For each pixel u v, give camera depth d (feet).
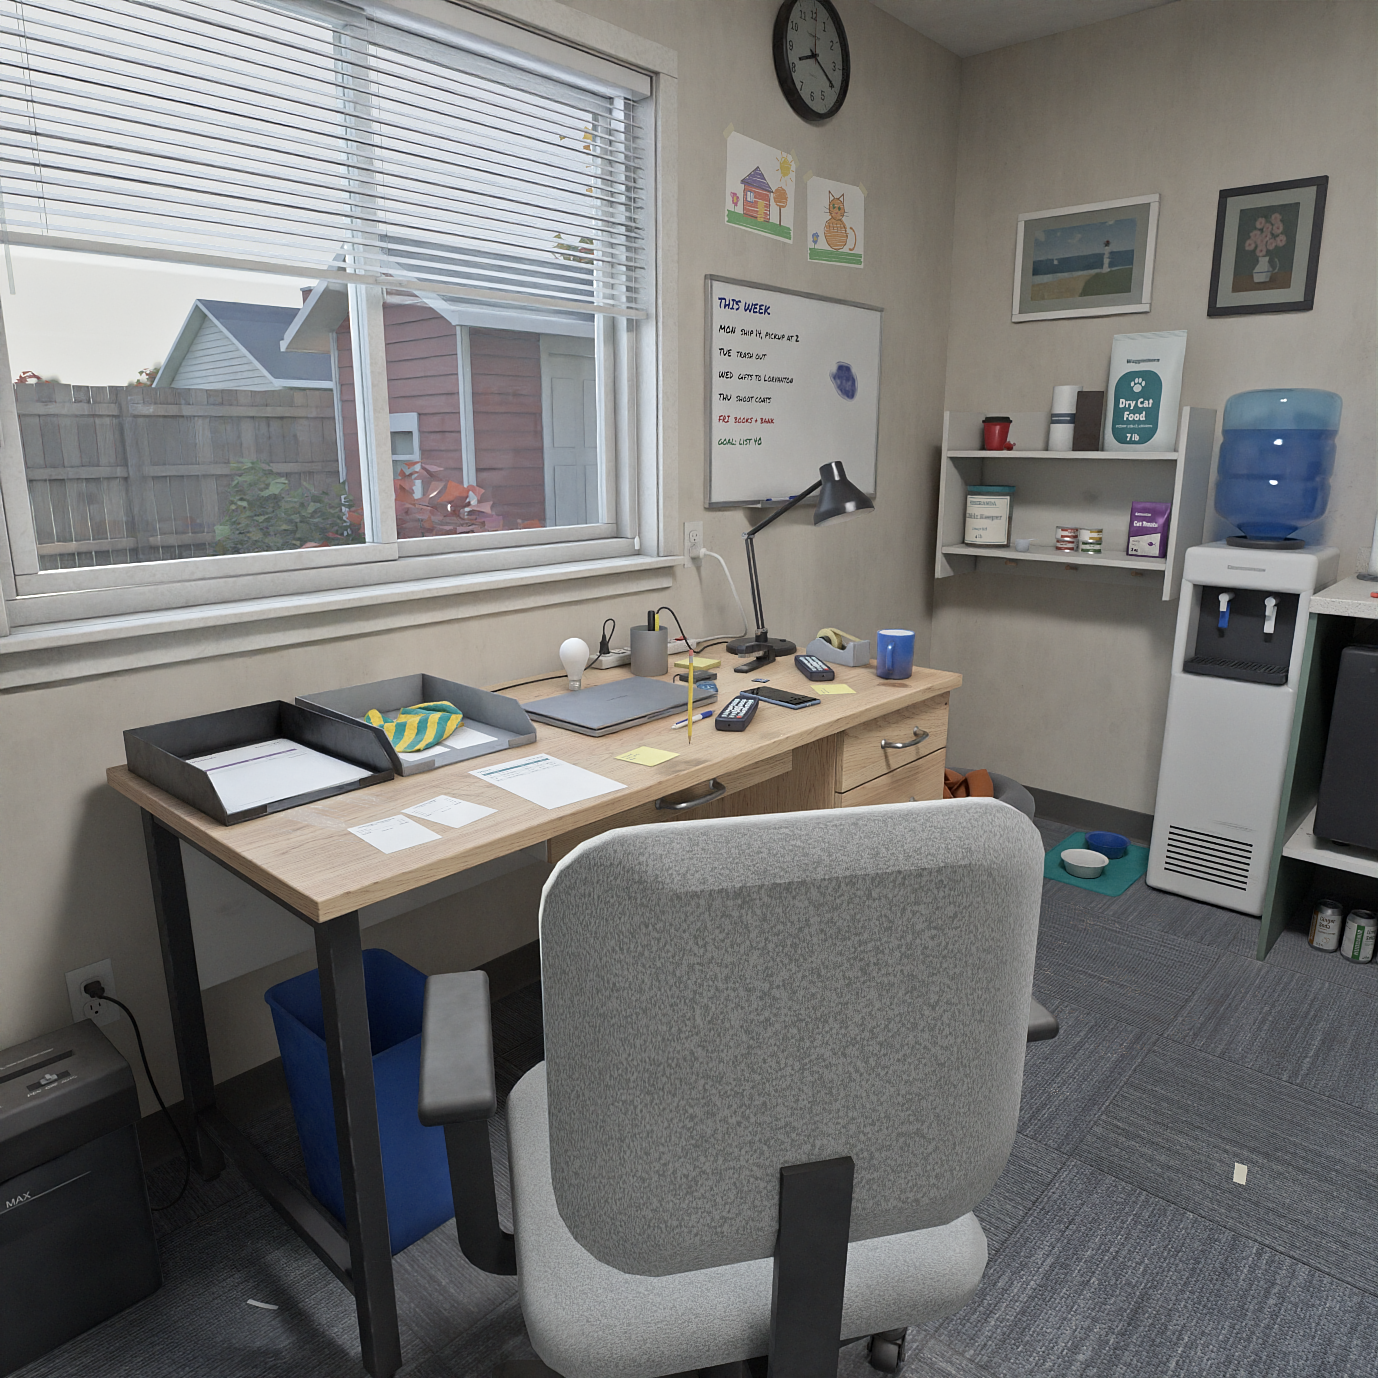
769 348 8.461
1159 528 9.231
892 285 9.776
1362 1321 4.557
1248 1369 4.331
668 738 5.486
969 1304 4.711
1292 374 8.610
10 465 4.777
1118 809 10.368
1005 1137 2.842
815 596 9.650
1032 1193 5.426
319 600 5.707
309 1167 5.326
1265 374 8.753
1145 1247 5.036
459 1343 4.509
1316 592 7.919
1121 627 10.027
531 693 6.490
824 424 9.227
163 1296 4.740
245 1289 4.791
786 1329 2.713
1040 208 9.820
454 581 6.492
